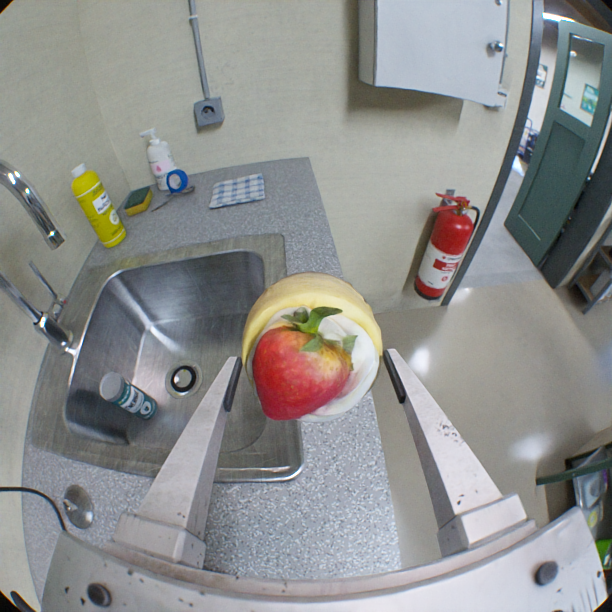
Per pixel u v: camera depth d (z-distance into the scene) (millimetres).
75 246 475
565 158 1074
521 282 1569
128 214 602
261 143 693
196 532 56
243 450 272
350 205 905
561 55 610
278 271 437
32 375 309
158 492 61
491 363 1230
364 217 952
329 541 206
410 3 283
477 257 1730
